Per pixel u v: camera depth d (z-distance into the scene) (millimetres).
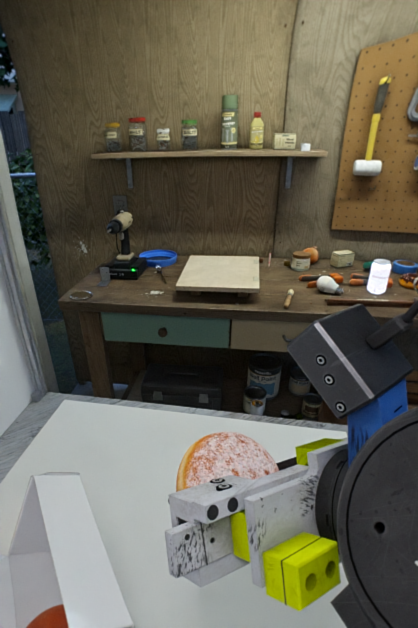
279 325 1394
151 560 556
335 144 1584
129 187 1814
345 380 167
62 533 427
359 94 1464
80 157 1789
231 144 1570
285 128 1587
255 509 173
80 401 884
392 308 1335
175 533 172
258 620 480
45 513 443
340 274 1640
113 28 1516
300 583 158
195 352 2232
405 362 182
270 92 1530
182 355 2258
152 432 788
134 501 645
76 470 706
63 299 1476
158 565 549
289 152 1483
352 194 1649
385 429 103
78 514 461
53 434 791
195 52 1504
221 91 1557
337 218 1711
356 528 100
